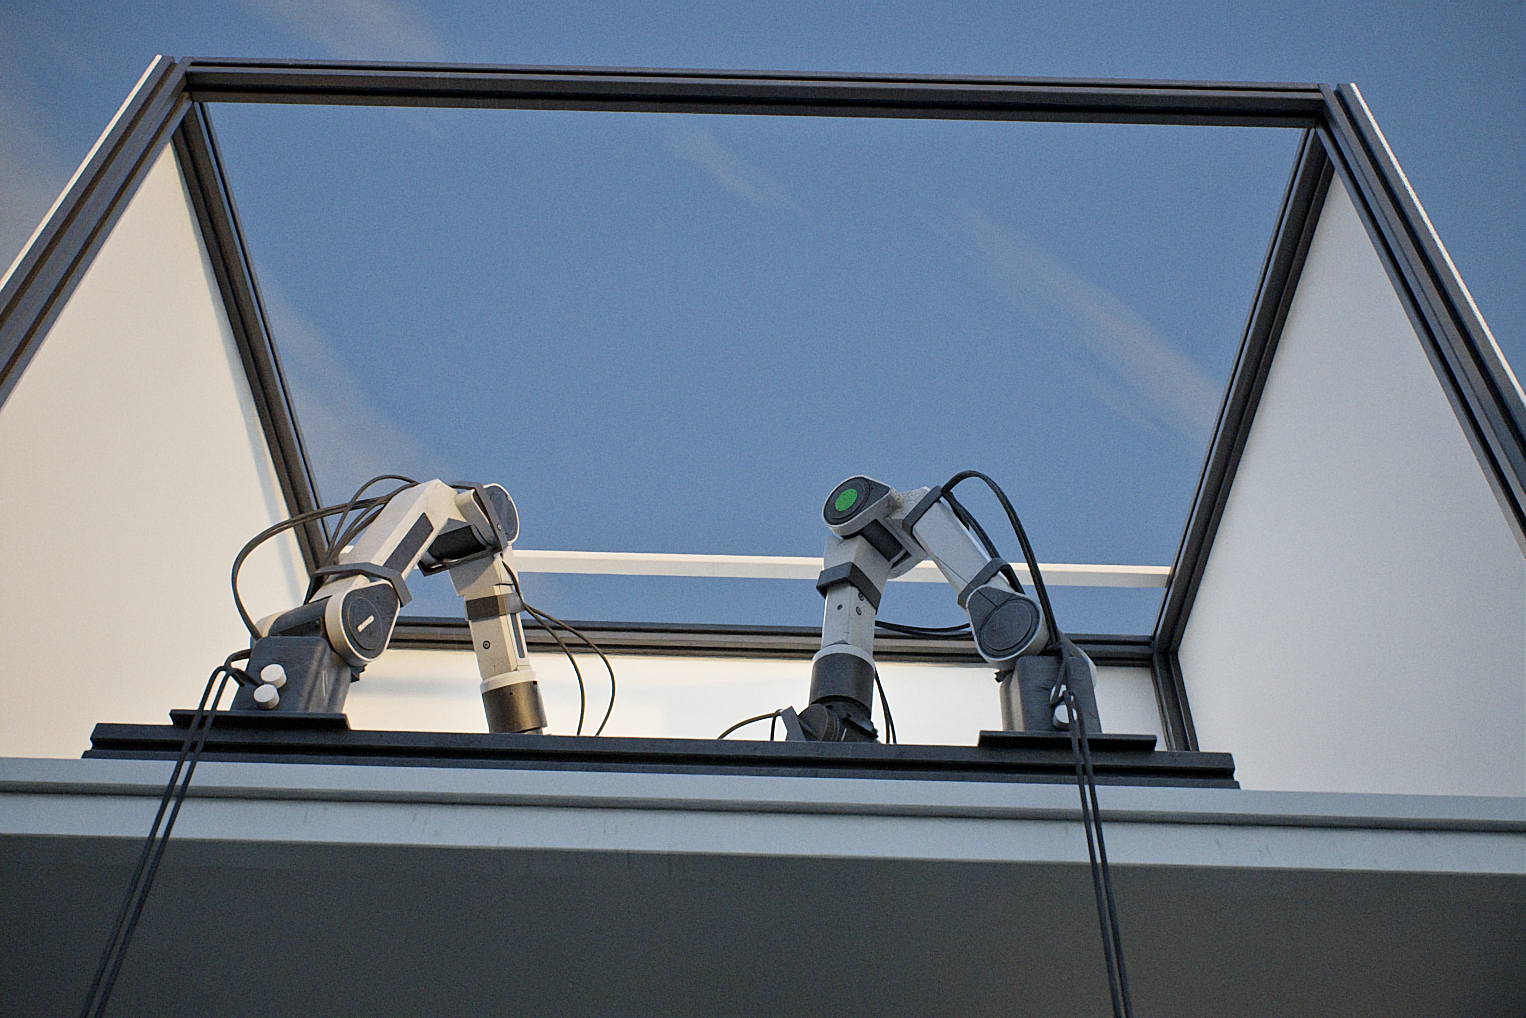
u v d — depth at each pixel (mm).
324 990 1182
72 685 1544
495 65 1717
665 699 2362
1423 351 1498
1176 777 1021
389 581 1200
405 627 2412
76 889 1078
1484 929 1074
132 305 1663
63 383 1509
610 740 1028
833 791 985
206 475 1889
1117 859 962
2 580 1400
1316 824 982
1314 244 1816
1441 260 1452
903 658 2420
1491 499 1347
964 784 991
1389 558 1569
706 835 971
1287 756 1868
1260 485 1999
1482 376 1334
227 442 1957
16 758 995
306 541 2253
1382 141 1619
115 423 1628
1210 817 979
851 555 1348
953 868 967
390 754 1025
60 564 1512
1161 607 2355
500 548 1389
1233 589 2107
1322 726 1750
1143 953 1110
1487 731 1343
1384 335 1597
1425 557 1482
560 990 1173
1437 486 1458
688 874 979
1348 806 982
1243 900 1053
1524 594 1283
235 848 969
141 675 1710
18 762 993
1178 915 1069
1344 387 1707
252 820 974
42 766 991
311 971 1160
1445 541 1438
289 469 2157
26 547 1443
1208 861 962
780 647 2407
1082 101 1697
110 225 1521
